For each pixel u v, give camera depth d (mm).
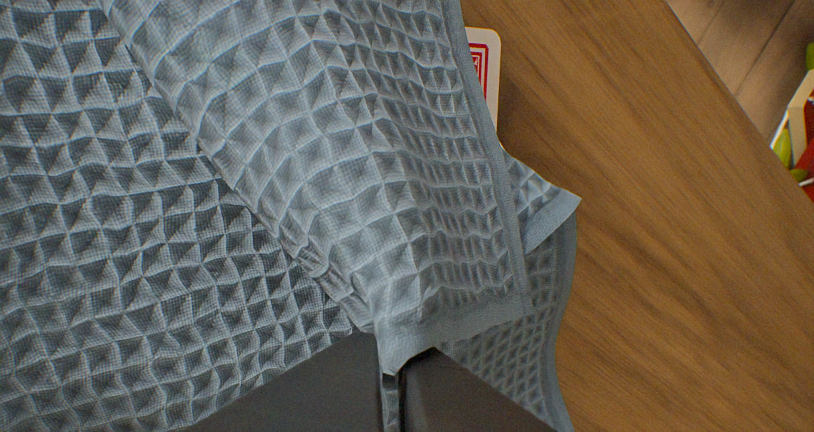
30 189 117
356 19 119
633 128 206
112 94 119
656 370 235
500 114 182
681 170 220
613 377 226
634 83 203
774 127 1392
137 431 137
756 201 241
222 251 132
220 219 129
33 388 123
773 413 273
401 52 130
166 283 130
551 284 180
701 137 221
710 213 231
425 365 96
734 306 248
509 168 151
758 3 1293
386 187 102
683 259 230
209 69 104
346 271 103
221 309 135
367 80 112
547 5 182
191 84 106
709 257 236
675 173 219
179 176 124
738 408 262
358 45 116
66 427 129
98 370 128
